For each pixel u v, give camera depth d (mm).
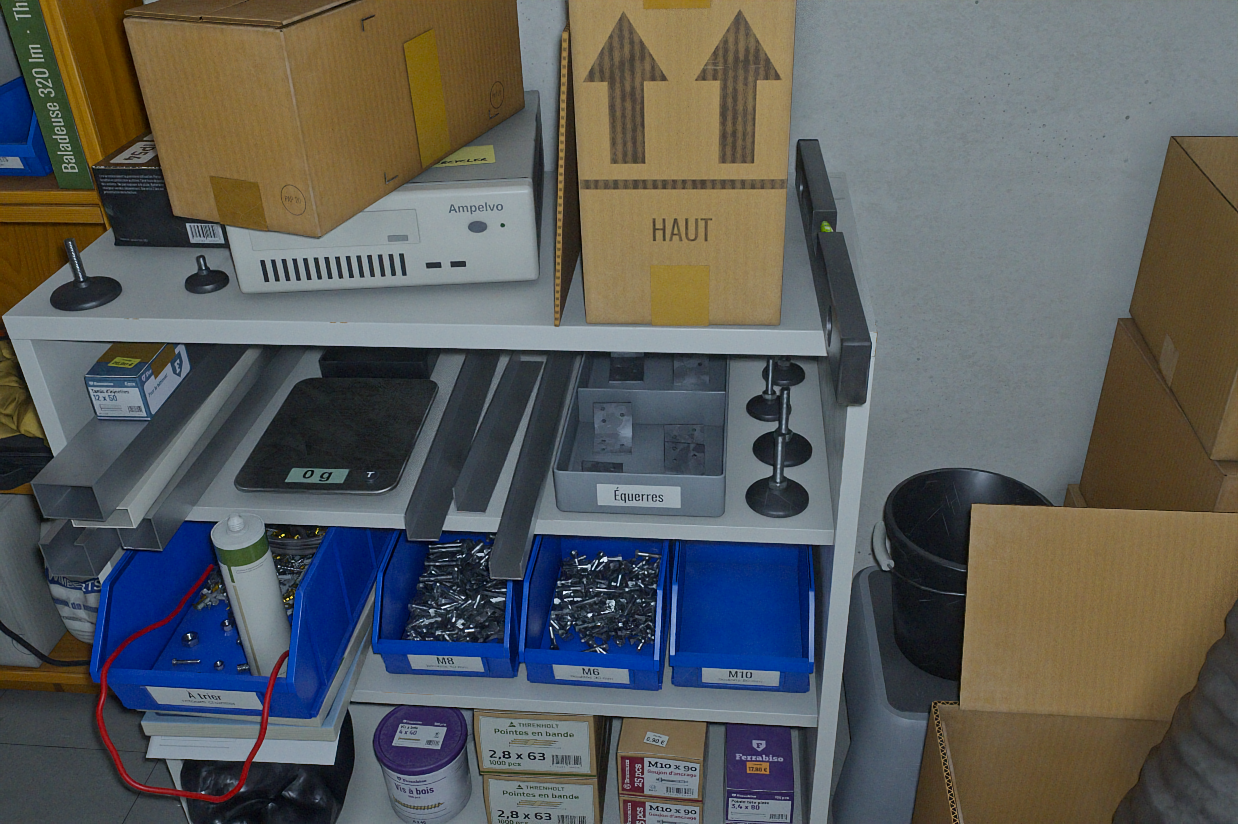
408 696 1228
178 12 830
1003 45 1226
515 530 1059
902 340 1432
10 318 997
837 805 1439
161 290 1031
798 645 1256
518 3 1178
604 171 868
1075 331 1400
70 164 1215
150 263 1084
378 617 1198
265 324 972
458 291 1007
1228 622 917
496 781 1319
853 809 1390
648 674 1185
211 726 1170
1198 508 1124
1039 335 1408
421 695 1225
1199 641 1036
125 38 1228
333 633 1192
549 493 1110
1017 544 1040
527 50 1204
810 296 973
